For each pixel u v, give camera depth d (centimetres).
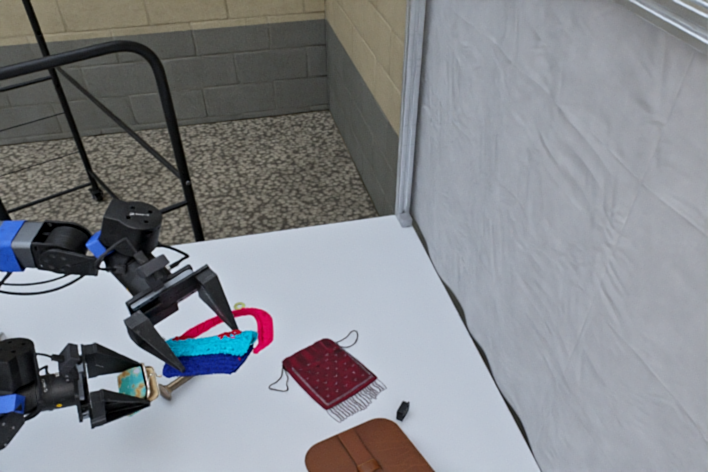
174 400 117.0
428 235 149.4
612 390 80.4
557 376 94.1
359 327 131.1
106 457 107.8
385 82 242.4
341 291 139.7
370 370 121.4
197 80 347.6
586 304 82.3
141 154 340.6
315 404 116.1
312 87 366.3
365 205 302.1
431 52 126.8
